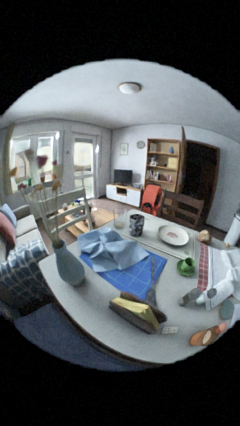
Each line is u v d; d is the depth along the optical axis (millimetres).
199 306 160
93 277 301
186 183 5361
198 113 702
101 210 1544
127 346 85
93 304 211
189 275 283
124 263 358
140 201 2698
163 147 2038
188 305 181
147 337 110
